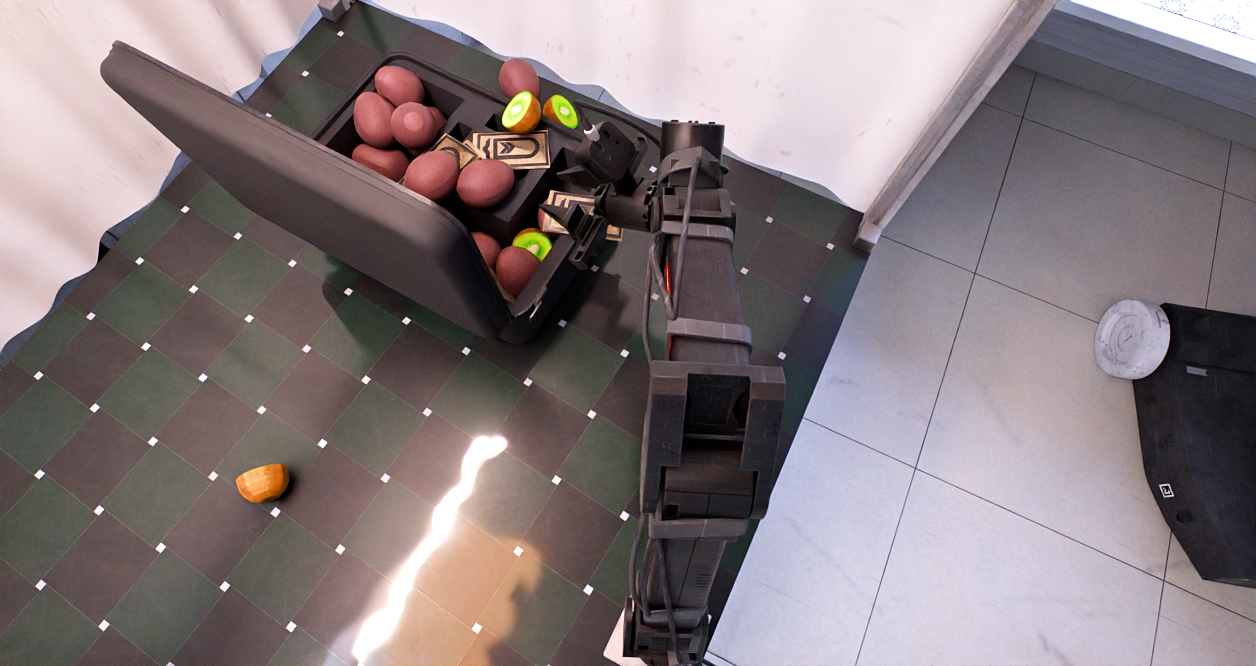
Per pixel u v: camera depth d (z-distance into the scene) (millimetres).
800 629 1528
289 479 833
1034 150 2042
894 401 1735
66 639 761
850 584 1566
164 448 844
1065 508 1642
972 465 1677
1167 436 1587
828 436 1697
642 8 870
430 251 545
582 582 795
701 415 458
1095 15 1265
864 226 954
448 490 832
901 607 1550
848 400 1733
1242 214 1971
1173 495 1563
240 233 960
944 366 1774
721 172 670
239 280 932
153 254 945
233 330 904
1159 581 1584
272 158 559
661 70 956
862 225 962
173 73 582
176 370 882
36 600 776
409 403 872
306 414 864
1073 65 2086
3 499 817
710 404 451
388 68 904
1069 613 1553
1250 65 1221
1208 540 1494
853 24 759
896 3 715
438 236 541
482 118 921
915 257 1894
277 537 807
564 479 840
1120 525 1630
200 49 964
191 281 930
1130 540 1617
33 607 773
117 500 819
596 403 877
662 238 567
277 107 1044
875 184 935
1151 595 1572
